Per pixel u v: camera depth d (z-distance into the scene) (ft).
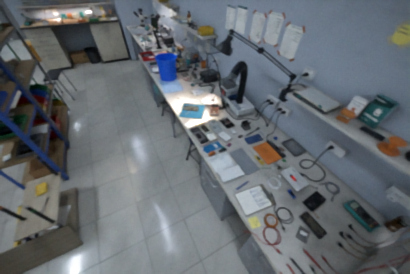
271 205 3.653
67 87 11.563
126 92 11.321
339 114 3.211
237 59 6.182
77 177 6.878
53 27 12.187
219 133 5.082
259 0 4.602
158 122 9.324
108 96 10.942
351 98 3.444
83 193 6.419
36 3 11.447
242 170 4.260
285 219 3.469
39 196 5.067
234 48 6.136
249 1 4.903
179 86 6.989
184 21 8.019
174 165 7.398
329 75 3.668
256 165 4.364
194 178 6.980
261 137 5.041
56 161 6.798
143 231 5.583
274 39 4.573
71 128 8.823
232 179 4.065
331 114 3.388
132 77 12.764
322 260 3.003
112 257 5.072
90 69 13.497
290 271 2.885
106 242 5.335
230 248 5.308
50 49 12.086
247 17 5.154
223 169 4.261
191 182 6.851
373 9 2.780
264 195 3.796
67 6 12.521
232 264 5.028
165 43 10.312
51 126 7.060
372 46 2.930
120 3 12.156
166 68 6.816
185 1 8.219
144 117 9.583
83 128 8.848
